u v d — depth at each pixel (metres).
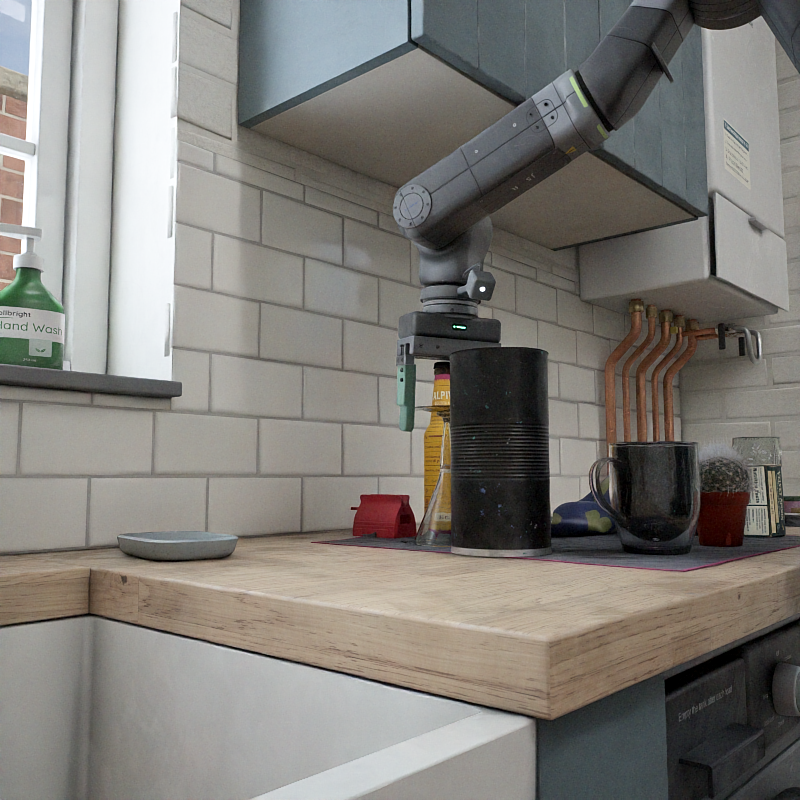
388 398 1.225
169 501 0.931
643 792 0.501
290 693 0.502
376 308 1.218
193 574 0.630
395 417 1.234
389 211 1.268
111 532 0.874
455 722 0.382
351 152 1.138
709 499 0.846
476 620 0.426
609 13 1.174
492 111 1.011
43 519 0.820
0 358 0.838
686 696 0.634
